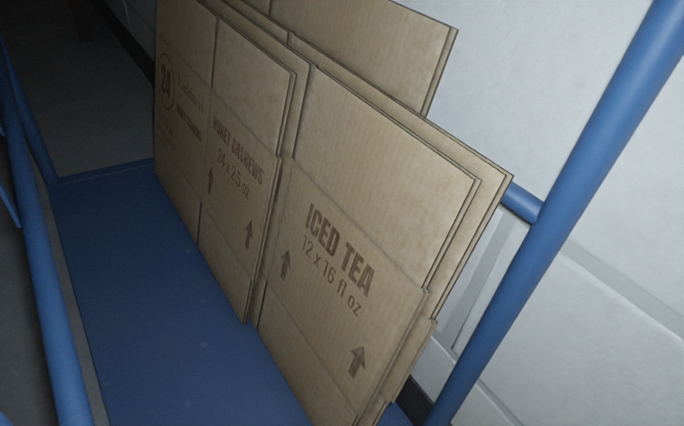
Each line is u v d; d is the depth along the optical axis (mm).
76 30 1454
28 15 1634
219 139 602
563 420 353
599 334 302
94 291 660
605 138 229
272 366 599
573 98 269
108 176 884
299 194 472
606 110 224
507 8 288
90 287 664
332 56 413
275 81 455
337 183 412
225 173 603
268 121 481
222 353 605
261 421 539
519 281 307
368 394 429
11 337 616
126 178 886
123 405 533
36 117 1080
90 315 626
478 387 436
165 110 780
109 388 547
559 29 264
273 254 550
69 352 284
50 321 298
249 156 534
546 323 338
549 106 284
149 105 1201
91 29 1602
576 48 259
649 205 251
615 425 314
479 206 296
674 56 199
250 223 562
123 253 727
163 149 830
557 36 266
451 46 309
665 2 190
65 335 293
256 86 491
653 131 238
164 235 772
